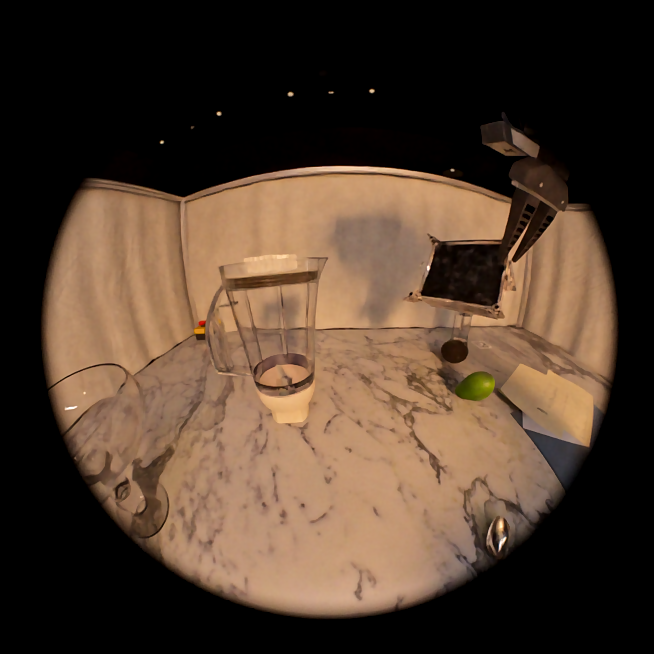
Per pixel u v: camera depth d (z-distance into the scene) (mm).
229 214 674
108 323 365
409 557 111
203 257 746
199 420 331
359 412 370
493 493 155
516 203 129
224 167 3180
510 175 106
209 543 117
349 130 2846
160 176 2686
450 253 282
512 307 776
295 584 88
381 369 520
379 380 472
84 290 261
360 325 836
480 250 236
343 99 2261
